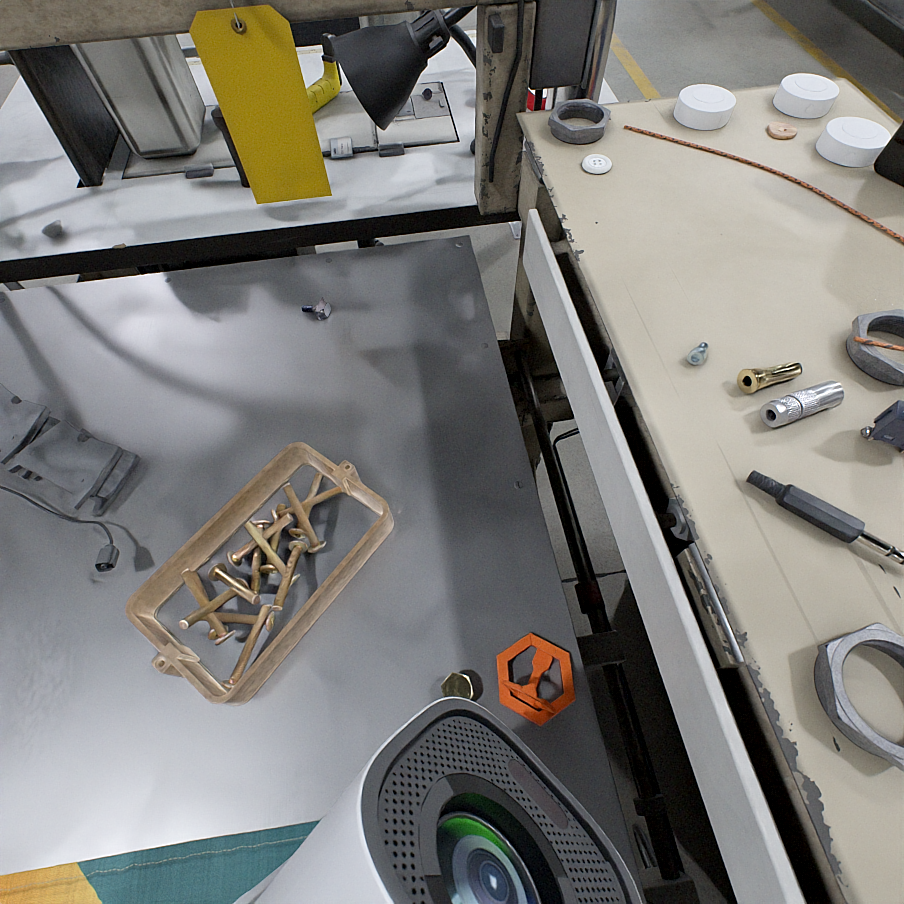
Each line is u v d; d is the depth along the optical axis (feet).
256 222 2.090
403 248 2.083
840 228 1.258
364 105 1.714
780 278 1.173
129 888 1.056
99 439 1.638
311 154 1.603
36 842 1.103
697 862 3.108
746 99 1.584
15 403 1.609
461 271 2.003
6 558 1.439
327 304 1.874
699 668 0.798
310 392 1.715
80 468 1.468
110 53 1.946
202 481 1.550
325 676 1.259
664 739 3.444
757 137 1.474
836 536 0.837
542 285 1.368
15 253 2.027
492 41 1.371
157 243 2.048
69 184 2.264
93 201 2.194
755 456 0.936
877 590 0.807
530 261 1.455
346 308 1.914
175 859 1.079
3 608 1.366
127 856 1.083
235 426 1.651
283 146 1.571
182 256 2.115
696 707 0.826
